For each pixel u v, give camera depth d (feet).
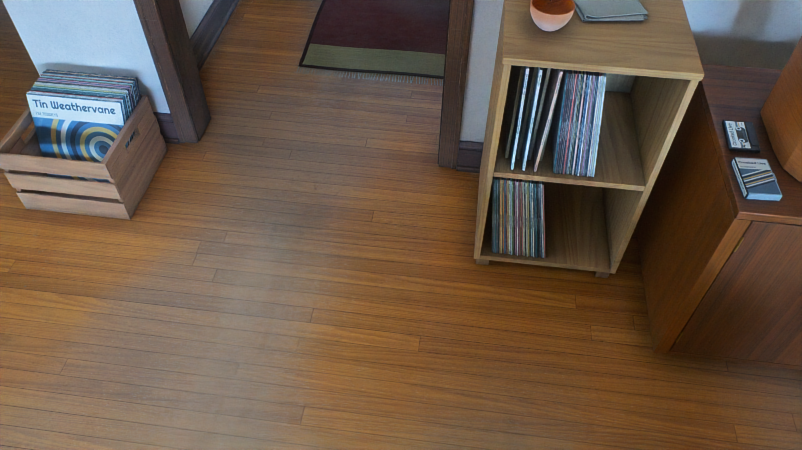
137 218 6.988
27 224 6.921
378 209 7.099
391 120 8.087
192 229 6.891
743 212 4.314
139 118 6.940
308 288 6.399
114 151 6.505
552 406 5.600
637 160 5.655
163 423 5.475
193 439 5.386
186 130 7.645
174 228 6.898
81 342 5.982
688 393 5.689
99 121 6.815
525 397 5.654
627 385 5.736
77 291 6.356
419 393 5.671
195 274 6.502
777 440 5.415
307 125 8.013
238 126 7.992
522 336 6.057
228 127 7.978
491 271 6.553
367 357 5.900
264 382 5.730
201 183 7.341
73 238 6.798
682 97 4.756
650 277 6.033
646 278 6.150
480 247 6.324
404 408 5.579
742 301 5.023
